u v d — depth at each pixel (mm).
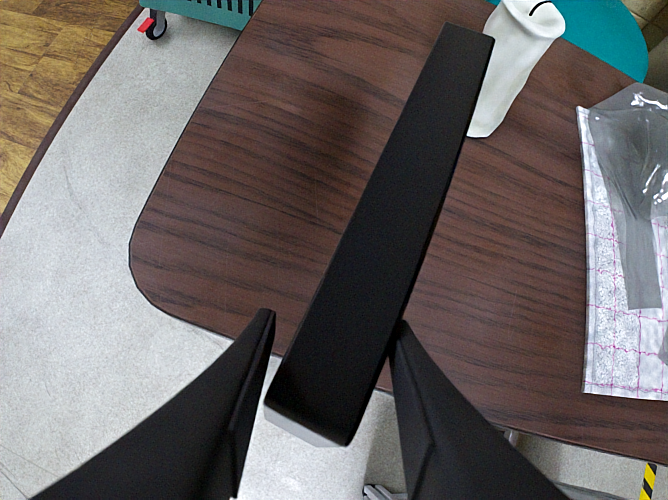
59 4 1222
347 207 300
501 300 296
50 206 1029
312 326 103
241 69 322
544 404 279
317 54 336
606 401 285
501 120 326
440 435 68
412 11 365
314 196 300
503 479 56
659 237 330
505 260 305
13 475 829
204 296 271
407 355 97
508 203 319
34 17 1196
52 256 994
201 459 57
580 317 301
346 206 300
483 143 332
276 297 277
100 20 1217
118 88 1150
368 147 316
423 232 116
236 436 67
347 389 97
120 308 985
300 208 296
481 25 373
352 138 317
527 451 1009
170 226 281
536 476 57
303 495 920
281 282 280
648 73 885
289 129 312
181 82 1179
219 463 60
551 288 304
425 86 142
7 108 1090
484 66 150
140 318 986
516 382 281
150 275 270
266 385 982
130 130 1117
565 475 1000
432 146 130
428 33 359
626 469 1022
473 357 282
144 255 273
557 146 343
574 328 298
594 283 306
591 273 308
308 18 346
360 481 945
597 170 338
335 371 99
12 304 945
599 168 339
